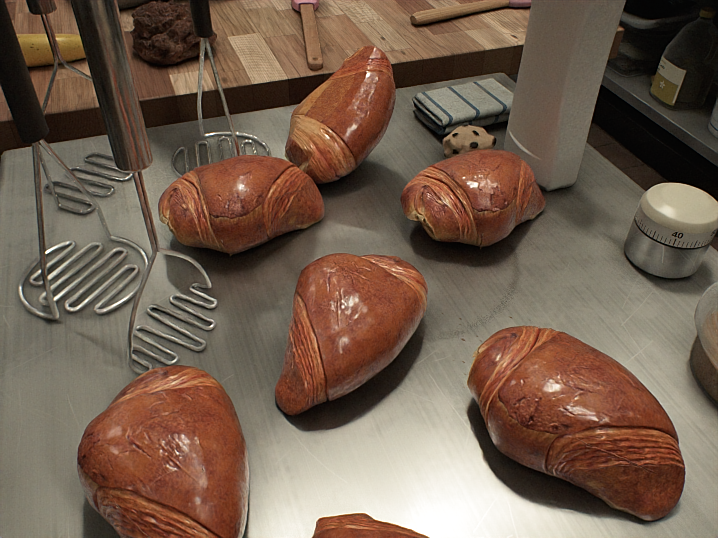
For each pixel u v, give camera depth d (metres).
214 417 0.367
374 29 0.904
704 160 2.364
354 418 0.432
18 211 0.597
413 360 0.470
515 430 0.379
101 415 0.364
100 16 0.325
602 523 0.380
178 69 0.801
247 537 0.371
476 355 0.434
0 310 0.502
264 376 0.458
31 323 0.492
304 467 0.404
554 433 0.369
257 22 0.917
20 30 0.884
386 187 0.634
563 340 0.413
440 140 0.702
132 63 0.812
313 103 0.629
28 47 0.771
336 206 0.610
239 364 0.465
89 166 0.654
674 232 0.509
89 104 0.731
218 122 0.724
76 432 0.421
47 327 0.489
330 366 0.410
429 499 0.390
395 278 0.455
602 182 0.646
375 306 0.428
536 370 0.386
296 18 0.931
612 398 0.372
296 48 0.853
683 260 0.524
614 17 0.528
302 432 0.423
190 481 0.333
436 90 0.736
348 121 0.604
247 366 0.464
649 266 0.538
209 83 0.774
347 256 0.462
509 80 0.814
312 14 0.908
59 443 0.415
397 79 0.843
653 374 0.464
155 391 0.375
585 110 0.584
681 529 0.378
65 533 0.371
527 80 0.602
